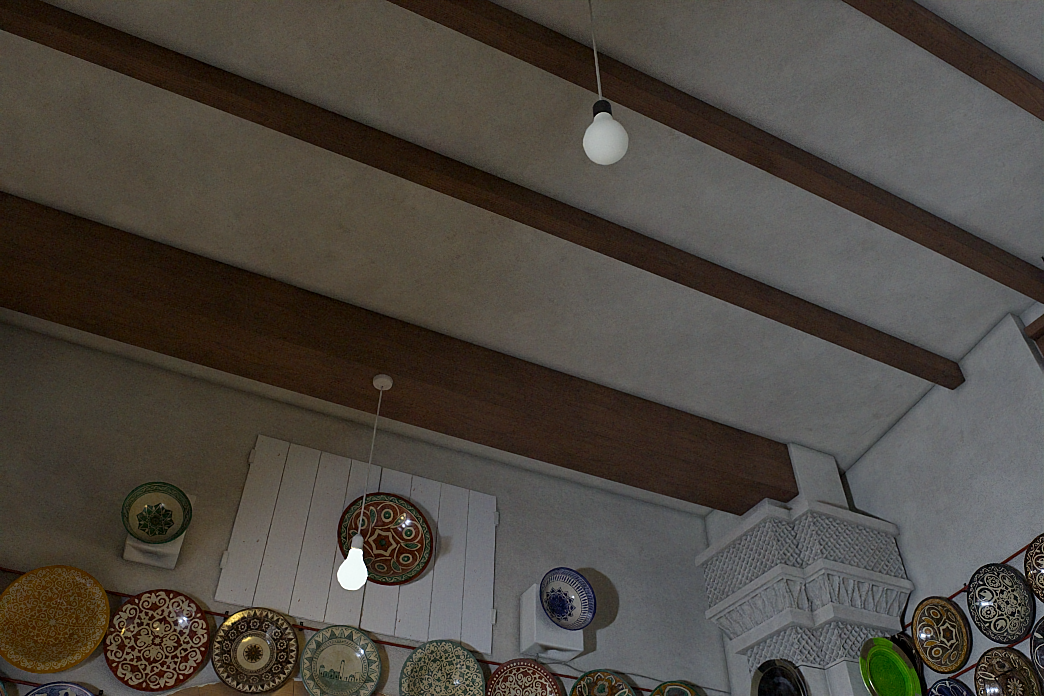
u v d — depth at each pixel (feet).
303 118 8.422
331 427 12.723
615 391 12.251
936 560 11.413
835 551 11.518
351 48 8.174
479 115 8.760
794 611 11.219
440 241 10.116
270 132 8.928
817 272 10.452
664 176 9.345
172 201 9.654
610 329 11.301
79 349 11.575
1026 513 10.021
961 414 11.496
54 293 9.461
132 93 8.549
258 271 10.517
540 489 13.837
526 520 13.300
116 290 9.422
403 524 11.993
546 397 11.514
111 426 11.085
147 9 7.842
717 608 12.305
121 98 8.594
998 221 9.769
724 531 14.450
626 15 7.892
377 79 8.438
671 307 10.963
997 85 7.976
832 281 10.570
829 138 8.924
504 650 11.671
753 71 8.327
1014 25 7.868
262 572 10.751
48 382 11.051
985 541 10.593
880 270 10.412
